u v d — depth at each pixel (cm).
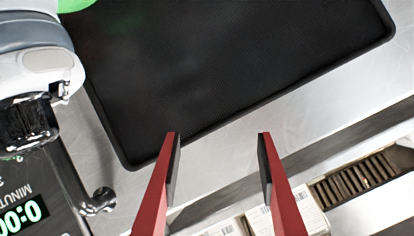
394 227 108.7
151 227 10.4
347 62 31.0
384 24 31.3
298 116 31.4
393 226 109.6
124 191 33.4
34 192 34.7
